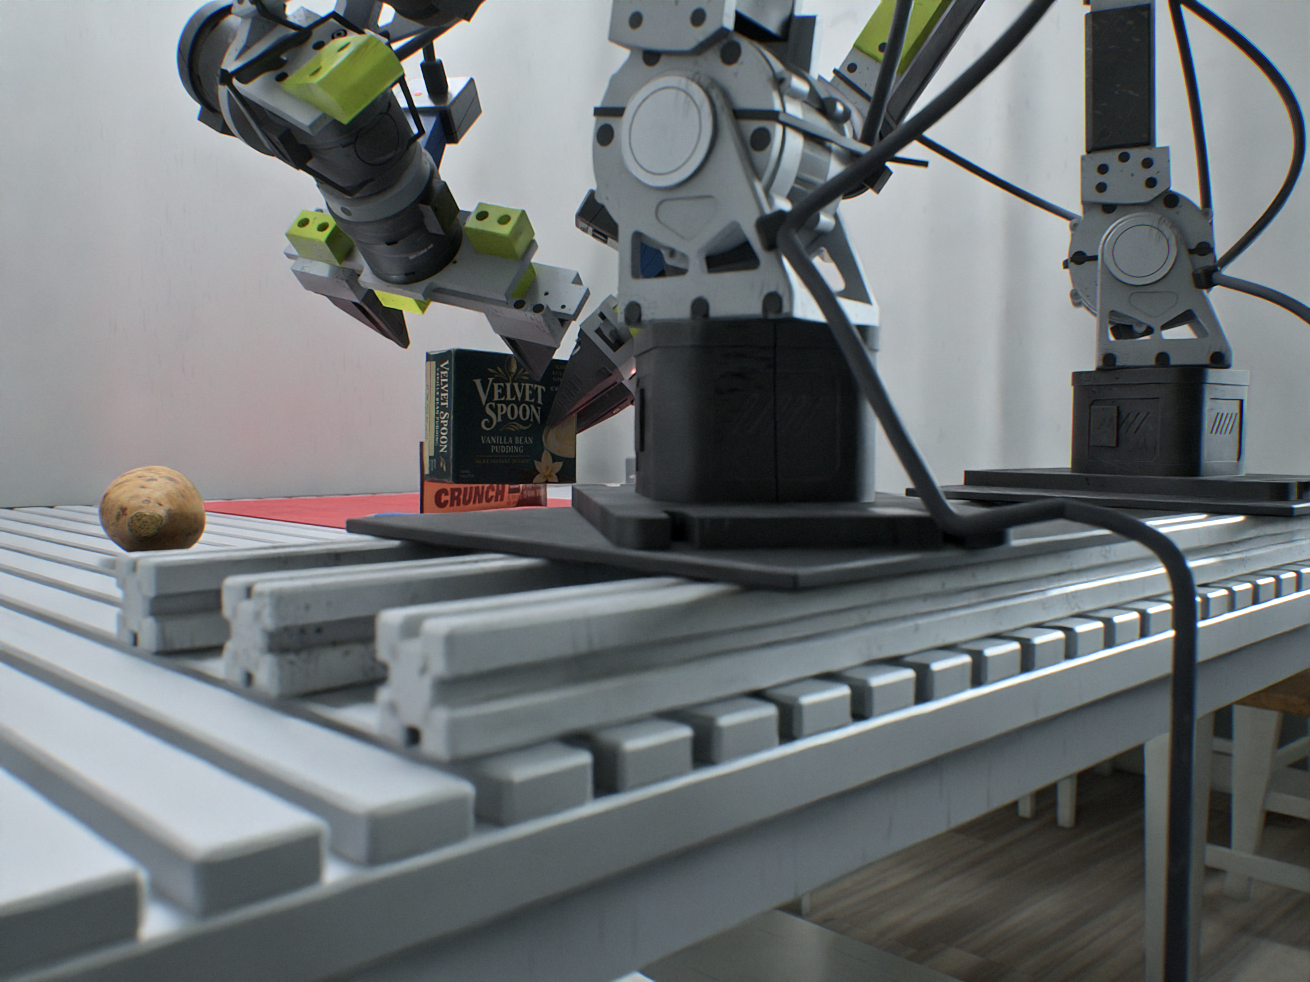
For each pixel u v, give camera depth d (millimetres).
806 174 434
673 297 429
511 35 1393
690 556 329
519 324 646
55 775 248
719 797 290
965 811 395
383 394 1287
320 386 1232
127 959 188
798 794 313
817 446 419
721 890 307
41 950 179
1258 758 2030
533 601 285
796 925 1411
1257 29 1047
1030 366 1219
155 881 210
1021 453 1228
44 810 218
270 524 881
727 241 434
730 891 310
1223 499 629
